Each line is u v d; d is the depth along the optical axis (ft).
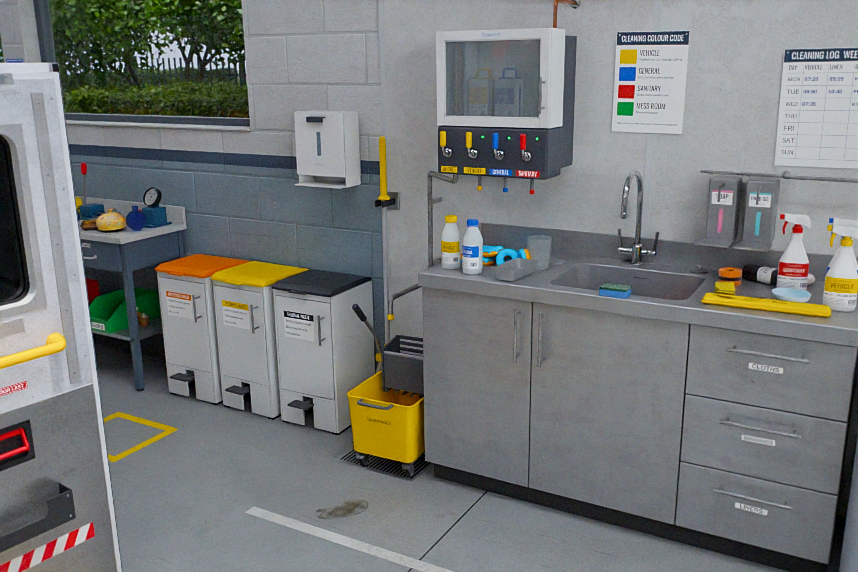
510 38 9.617
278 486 10.938
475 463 10.468
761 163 9.590
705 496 9.029
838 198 9.274
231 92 31.744
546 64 9.473
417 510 10.310
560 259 10.749
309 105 12.649
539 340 9.434
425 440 10.782
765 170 9.586
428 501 10.519
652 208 10.351
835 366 8.040
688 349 8.801
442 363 10.357
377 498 10.606
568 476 9.833
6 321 7.320
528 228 11.202
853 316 8.204
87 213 14.954
